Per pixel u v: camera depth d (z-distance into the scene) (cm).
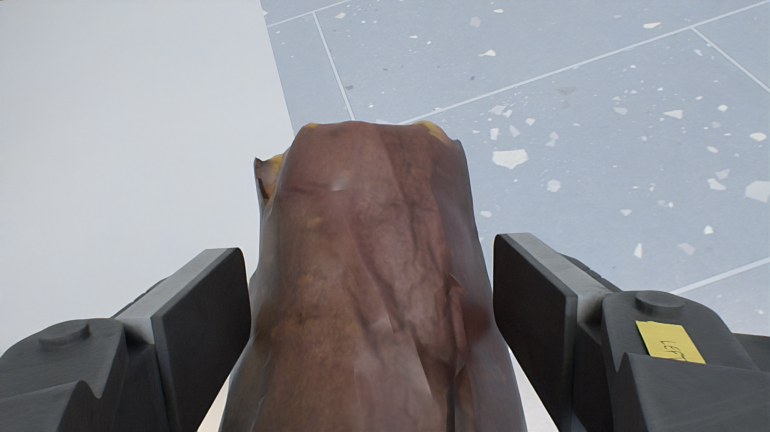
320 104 32.2
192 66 37.6
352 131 10.4
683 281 21.3
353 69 33.8
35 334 5.4
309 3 39.6
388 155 10.1
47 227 30.3
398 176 9.9
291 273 9.2
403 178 10.0
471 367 8.2
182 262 26.9
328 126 10.7
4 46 44.7
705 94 27.1
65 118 36.6
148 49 40.2
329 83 33.3
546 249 8.0
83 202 31.0
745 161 24.3
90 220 30.0
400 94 31.5
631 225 23.3
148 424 5.8
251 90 34.7
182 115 34.4
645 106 27.4
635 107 27.5
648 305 5.0
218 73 36.5
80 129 35.5
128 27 42.8
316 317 8.3
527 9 34.3
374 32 35.8
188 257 27.0
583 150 26.4
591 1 33.6
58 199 31.6
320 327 8.2
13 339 25.9
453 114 29.6
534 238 8.7
